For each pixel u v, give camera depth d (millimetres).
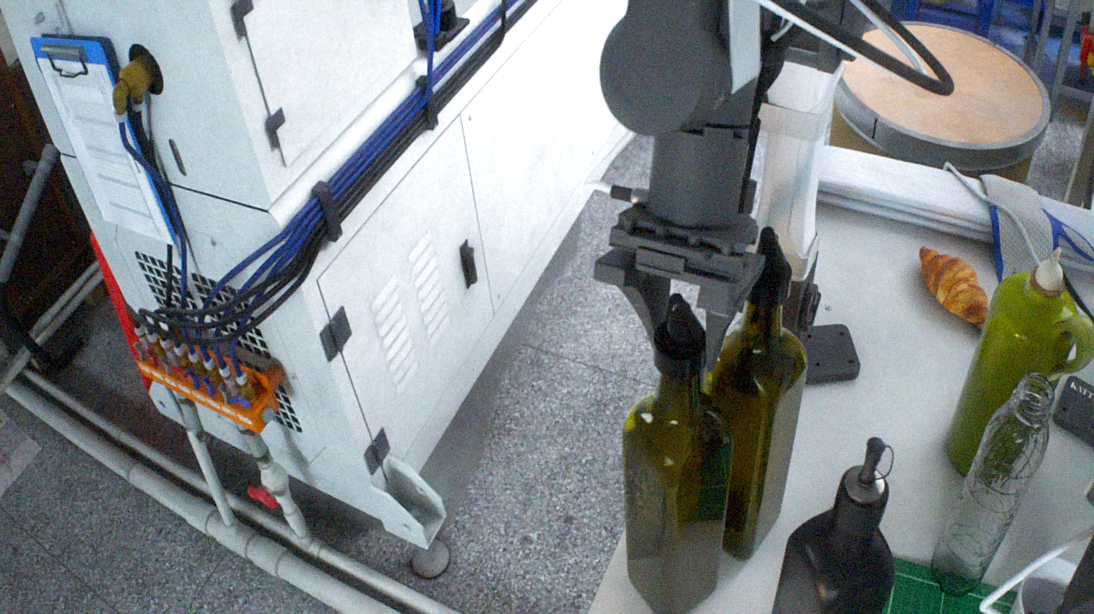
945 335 895
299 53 1039
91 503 1778
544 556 1589
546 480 1712
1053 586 603
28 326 2131
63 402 1970
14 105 1933
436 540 1639
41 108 1240
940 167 1250
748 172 726
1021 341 635
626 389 1856
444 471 1755
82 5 1002
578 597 1520
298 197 1112
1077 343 594
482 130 1549
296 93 1052
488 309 1739
